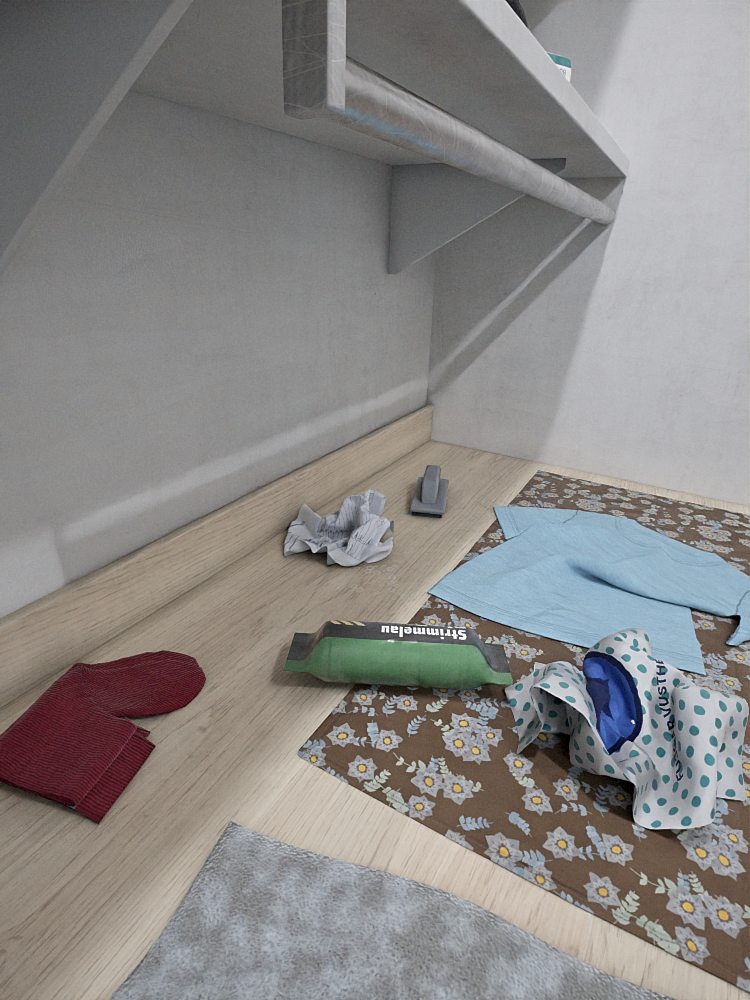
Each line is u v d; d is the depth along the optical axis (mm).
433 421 1081
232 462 631
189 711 437
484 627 548
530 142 576
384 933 290
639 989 267
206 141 496
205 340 553
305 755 402
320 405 760
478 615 566
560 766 398
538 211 856
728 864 330
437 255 963
